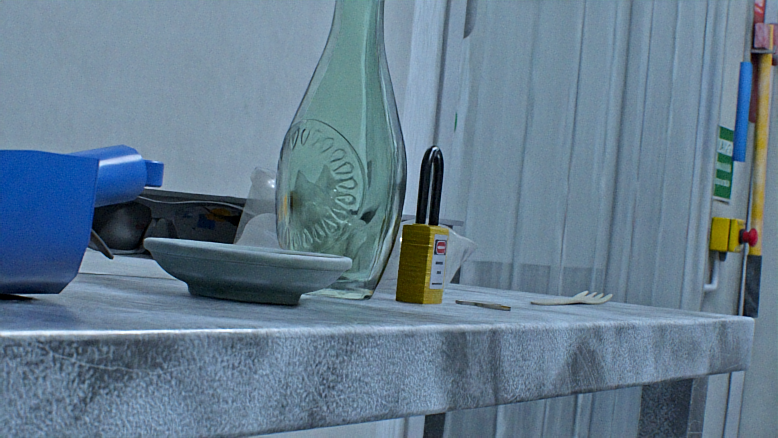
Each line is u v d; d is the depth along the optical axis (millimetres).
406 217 1213
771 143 3808
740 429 3808
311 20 1949
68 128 1561
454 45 2286
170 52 1700
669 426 1195
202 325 570
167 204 1218
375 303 867
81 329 503
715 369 1142
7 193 560
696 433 1207
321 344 633
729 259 3697
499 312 907
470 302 956
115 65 1618
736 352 1190
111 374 514
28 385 478
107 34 1601
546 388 850
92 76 1586
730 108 3599
